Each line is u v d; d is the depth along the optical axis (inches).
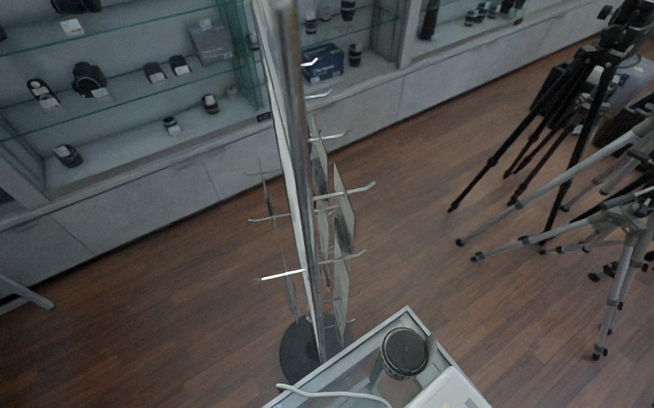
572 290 59.06
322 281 61.02
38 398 49.49
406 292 59.35
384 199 73.61
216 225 69.76
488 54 90.16
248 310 57.70
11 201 48.98
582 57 43.29
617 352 52.25
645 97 77.75
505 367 51.13
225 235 68.06
